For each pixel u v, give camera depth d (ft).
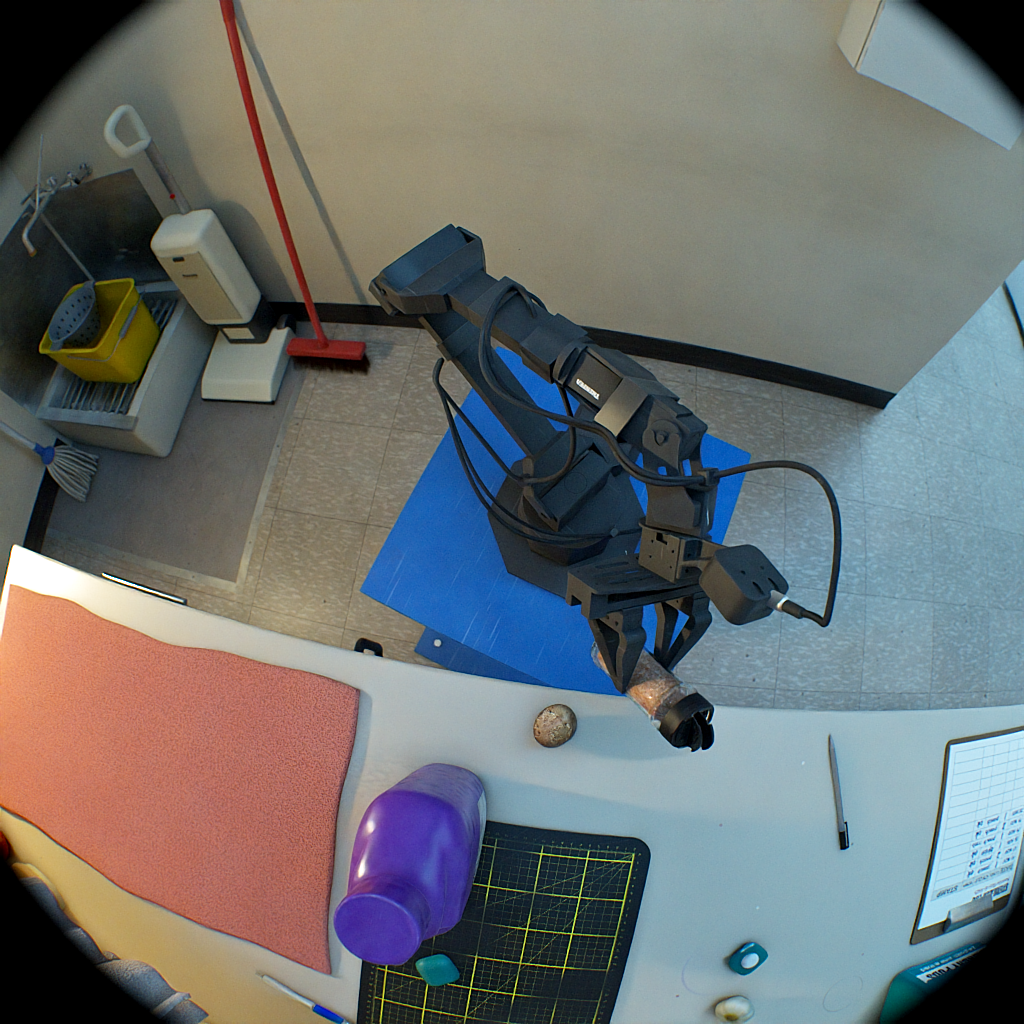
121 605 1.997
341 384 5.732
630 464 1.273
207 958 1.488
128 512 5.259
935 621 4.890
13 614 1.934
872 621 4.916
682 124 3.102
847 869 1.656
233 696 1.887
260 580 5.048
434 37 2.653
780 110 2.762
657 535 1.373
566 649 2.398
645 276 4.711
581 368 1.413
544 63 2.810
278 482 5.373
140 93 2.783
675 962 1.564
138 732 1.810
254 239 4.719
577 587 1.333
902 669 4.741
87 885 1.530
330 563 5.113
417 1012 1.472
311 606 4.978
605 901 1.660
